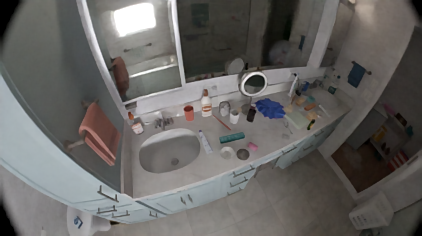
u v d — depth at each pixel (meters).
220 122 1.005
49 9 0.172
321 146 1.737
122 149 0.720
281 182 1.513
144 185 0.677
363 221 0.823
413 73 0.750
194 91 0.983
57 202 0.753
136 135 0.921
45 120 0.216
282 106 1.133
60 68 0.290
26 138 0.177
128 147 0.799
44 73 0.214
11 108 0.111
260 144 0.881
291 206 1.295
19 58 0.110
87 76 0.481
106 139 0.431
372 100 0.897
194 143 1.033
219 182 0.912
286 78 1.244
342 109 1.157
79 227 0.655
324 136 1.410
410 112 0.934
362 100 1.022
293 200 1.341
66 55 0.319
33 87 0.173
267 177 1.570
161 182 0.698
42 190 0.310
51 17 0.195
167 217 1.238
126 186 0.598
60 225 0.645
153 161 0.959
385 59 0.647
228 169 0.764
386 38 0.557
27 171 0.224
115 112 0.766
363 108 1.028
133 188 0.657
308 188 1.421
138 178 0.702
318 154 1.754
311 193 1.370
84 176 0.372
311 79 1.382
